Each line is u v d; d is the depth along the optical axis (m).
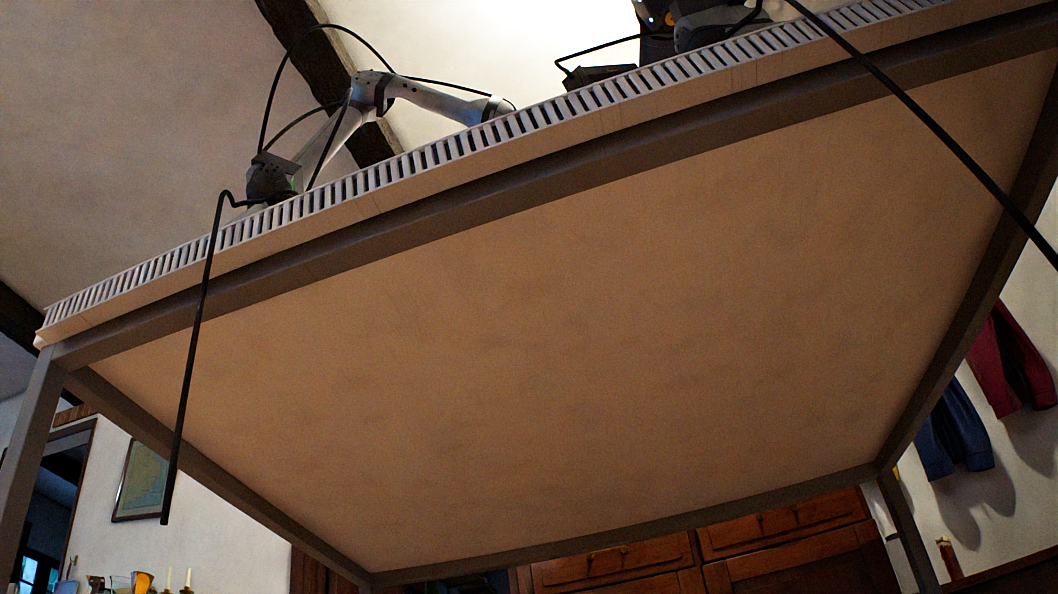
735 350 0.785
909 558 0.946
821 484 1.117
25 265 3.333
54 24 2.215
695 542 1.329
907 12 0.371
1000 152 0.469
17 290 3.504
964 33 0.369
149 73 2.405
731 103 0.473
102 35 2.262
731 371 0.826
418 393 0.893
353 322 0.772
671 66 0.482
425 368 0.844
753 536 1.239
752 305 0.709
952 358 0.721
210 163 2.774
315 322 0.774
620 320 0.747
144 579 2.277
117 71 2.395
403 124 2.573
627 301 0.718
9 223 3.079
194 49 2.319
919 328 0.721
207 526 2.730
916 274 0.635
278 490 1.176
